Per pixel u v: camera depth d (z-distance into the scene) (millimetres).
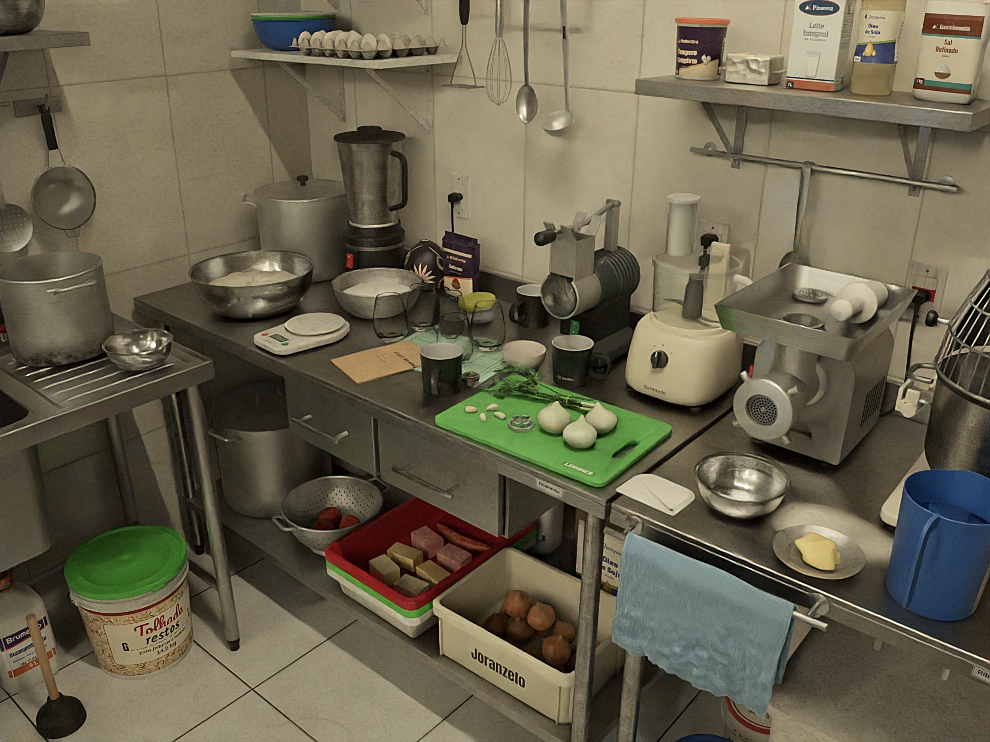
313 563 2370
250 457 2476
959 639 1150
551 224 1780
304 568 2349
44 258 2092
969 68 1393
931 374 1727
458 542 2345
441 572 2197
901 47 1571
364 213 2360
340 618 2489
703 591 1311
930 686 1462
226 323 2217
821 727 1393
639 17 1897
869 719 1397
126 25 2207
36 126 2105
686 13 1823
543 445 1619
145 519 2675
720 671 1341
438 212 2494
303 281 2235
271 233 2475
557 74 2084
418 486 1821
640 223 2066
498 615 2077
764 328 1414
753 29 1741
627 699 1637
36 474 1795
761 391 1409
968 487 1236
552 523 2364
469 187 2380
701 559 1374
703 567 1314
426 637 2105
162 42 2296
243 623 2462
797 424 1575
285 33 2314
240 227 2656
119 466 2468
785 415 1394
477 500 1709
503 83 2198
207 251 2589
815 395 1512
